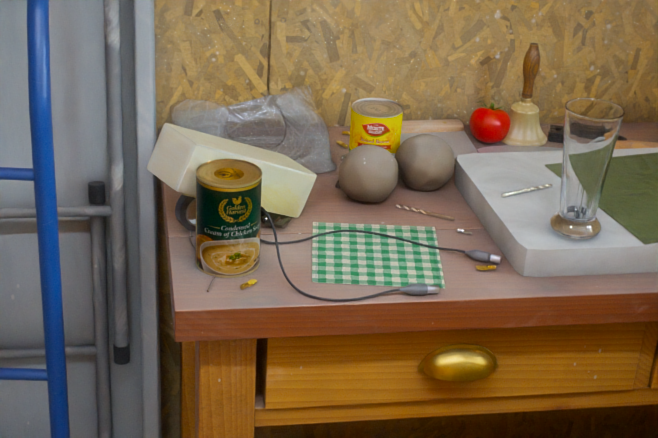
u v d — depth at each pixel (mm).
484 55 1863
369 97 1864
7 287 1795
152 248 1780
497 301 1413
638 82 1929
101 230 1765
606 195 1594
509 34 1854
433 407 1521
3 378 1499
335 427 2152
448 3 1814
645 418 2262
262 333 1380
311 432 2148
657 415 2263
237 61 1802
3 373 1496
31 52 1325
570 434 2250
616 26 1877
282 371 1450
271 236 1524
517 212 1535
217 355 1420
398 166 1659
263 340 1476
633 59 1909
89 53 1703
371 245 1514
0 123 1714
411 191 1670
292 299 1383
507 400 1536
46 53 1330
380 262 1474
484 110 1816
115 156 1705
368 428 2165
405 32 1824
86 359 1854
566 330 1492
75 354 1824
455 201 1648
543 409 1552
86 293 1819
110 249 1803
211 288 1396
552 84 1906
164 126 1470
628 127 1938
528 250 1446
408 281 1434
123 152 1715
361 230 1543
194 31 1769
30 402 1862
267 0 1766
